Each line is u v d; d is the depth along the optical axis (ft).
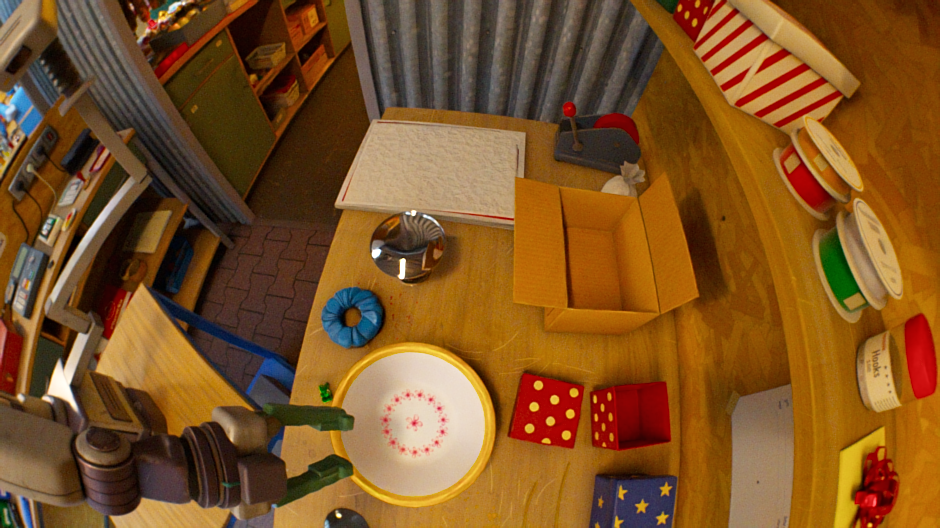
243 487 0.510
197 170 3.652
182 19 2.612
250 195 5.279
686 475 1.254
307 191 5.424
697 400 1.347
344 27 7.015
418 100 2.716
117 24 1.321
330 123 6.264
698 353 1.422
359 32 2.078
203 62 3.114
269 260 4.804
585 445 1.375
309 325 1.550
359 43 2.173
